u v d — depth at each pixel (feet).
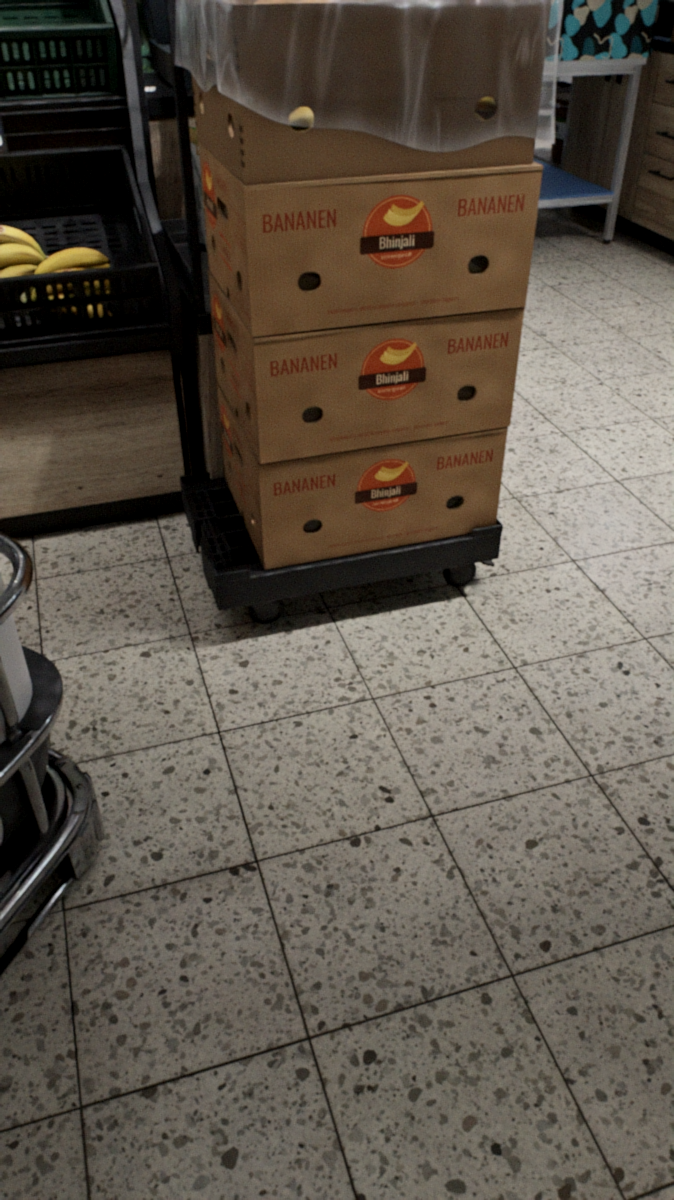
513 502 7.591
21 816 4.170
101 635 6.187
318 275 4.860
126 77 6.028
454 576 6.518
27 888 4.123
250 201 4.491
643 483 7.845
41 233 6.563
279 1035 3.961
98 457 6.789
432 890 4.556
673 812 4.950
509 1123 3.666
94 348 6.120
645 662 5.953
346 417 5.368
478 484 5.967
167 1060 3.873
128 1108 3.715
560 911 4.457
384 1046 3.921
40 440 6.576
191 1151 3.583
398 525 5.962
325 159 4.506
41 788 4.658
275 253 4.678
